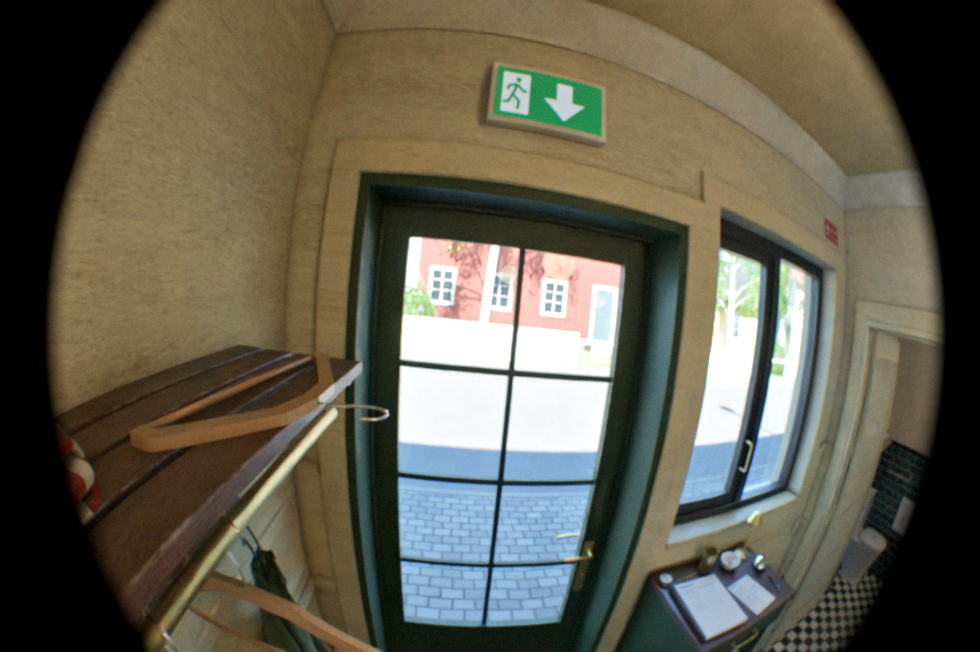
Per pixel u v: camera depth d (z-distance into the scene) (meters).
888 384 1.023
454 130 0.873
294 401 0.348
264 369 0.482
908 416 1.111
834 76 0.459
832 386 1.180
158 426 0.200
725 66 0.814
